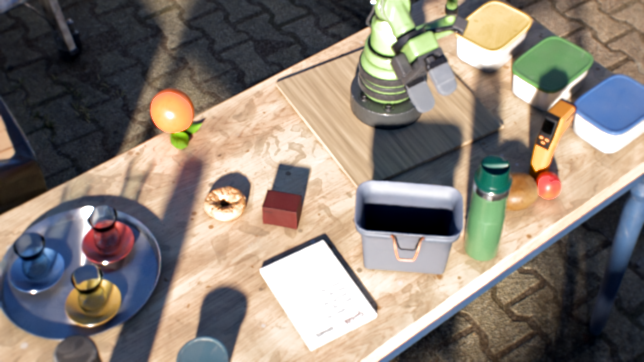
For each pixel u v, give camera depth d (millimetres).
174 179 2130
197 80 3550
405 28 1736
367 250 1908
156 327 1863
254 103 2300
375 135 2211
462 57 2403
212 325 1866
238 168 2153
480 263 1972
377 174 2127
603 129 2140
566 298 2883
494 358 2743
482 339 2786
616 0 3882
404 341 1886
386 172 2131
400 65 1723
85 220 2042
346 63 2385
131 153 2184
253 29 3757
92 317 1869
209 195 2062
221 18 3802
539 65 2289
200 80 3550
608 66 3612
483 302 2871
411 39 1707
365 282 1938
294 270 1942
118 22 3781
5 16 3801
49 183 3195
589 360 2738
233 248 1997
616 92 2224
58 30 3523
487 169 1842
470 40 2352
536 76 2262
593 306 2864
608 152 2185
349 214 2061
